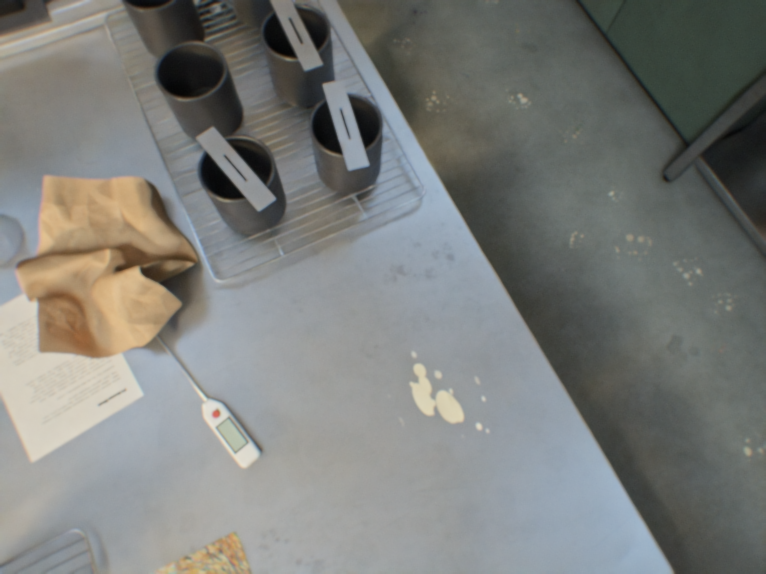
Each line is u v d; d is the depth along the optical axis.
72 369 0.594
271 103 0.704
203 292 0.624
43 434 0.573
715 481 1.415
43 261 0.590
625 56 1.695
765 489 1.411
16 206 0.656
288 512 0.552
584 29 1.869
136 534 0.544
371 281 0.629
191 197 0.661
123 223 0.637
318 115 0.594
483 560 0.539
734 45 1.359
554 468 0.567
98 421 0.577
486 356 0.603
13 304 0.617
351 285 0.628
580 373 1.500
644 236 1.629
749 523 1.386
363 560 0.538
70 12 0.706
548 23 1.876
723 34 1.373
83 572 0.534
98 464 0.565
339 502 0.555
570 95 1.784
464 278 0.631
